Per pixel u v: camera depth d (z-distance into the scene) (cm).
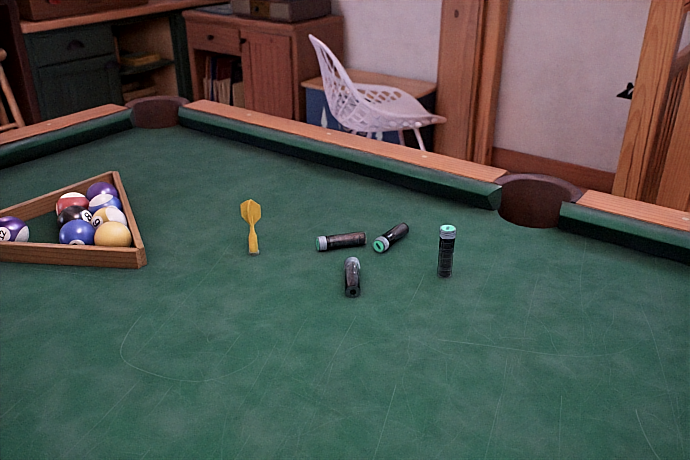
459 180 119.2
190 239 107.8
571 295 92.4
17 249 99.9
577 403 72.6
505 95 324.7
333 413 71.3
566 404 72.5
